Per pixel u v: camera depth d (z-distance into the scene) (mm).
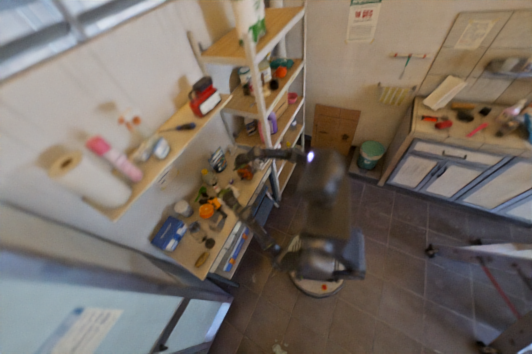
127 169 772
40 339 478
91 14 729
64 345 533
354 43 1595
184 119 1062
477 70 1363
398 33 1419
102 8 746
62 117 707
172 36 983
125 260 822
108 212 757
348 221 679
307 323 1525
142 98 938
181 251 1201
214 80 1326
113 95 829
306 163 646
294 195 2230
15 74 630
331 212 709
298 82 2115
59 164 620
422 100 1629
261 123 1312
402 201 1977
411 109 1661
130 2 847
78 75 713
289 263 808
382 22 1414
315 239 683
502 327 1336
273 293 1686
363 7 1400
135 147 975
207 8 1118
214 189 1391
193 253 1181
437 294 1497
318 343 1445
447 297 1477
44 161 698
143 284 714
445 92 1461
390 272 1633
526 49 1189
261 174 1458
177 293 917
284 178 2243
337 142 2382
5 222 507
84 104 752
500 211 1631
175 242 1202
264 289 1715
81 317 552
